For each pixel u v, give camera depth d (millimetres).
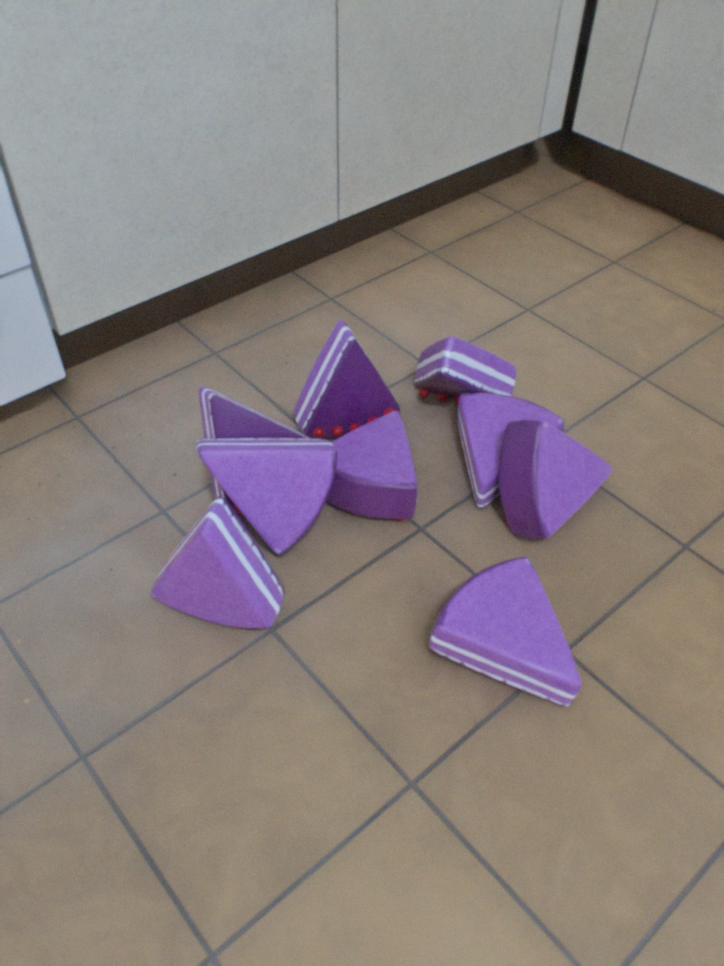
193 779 694
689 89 1177
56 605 813
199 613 790
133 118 861
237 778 695
